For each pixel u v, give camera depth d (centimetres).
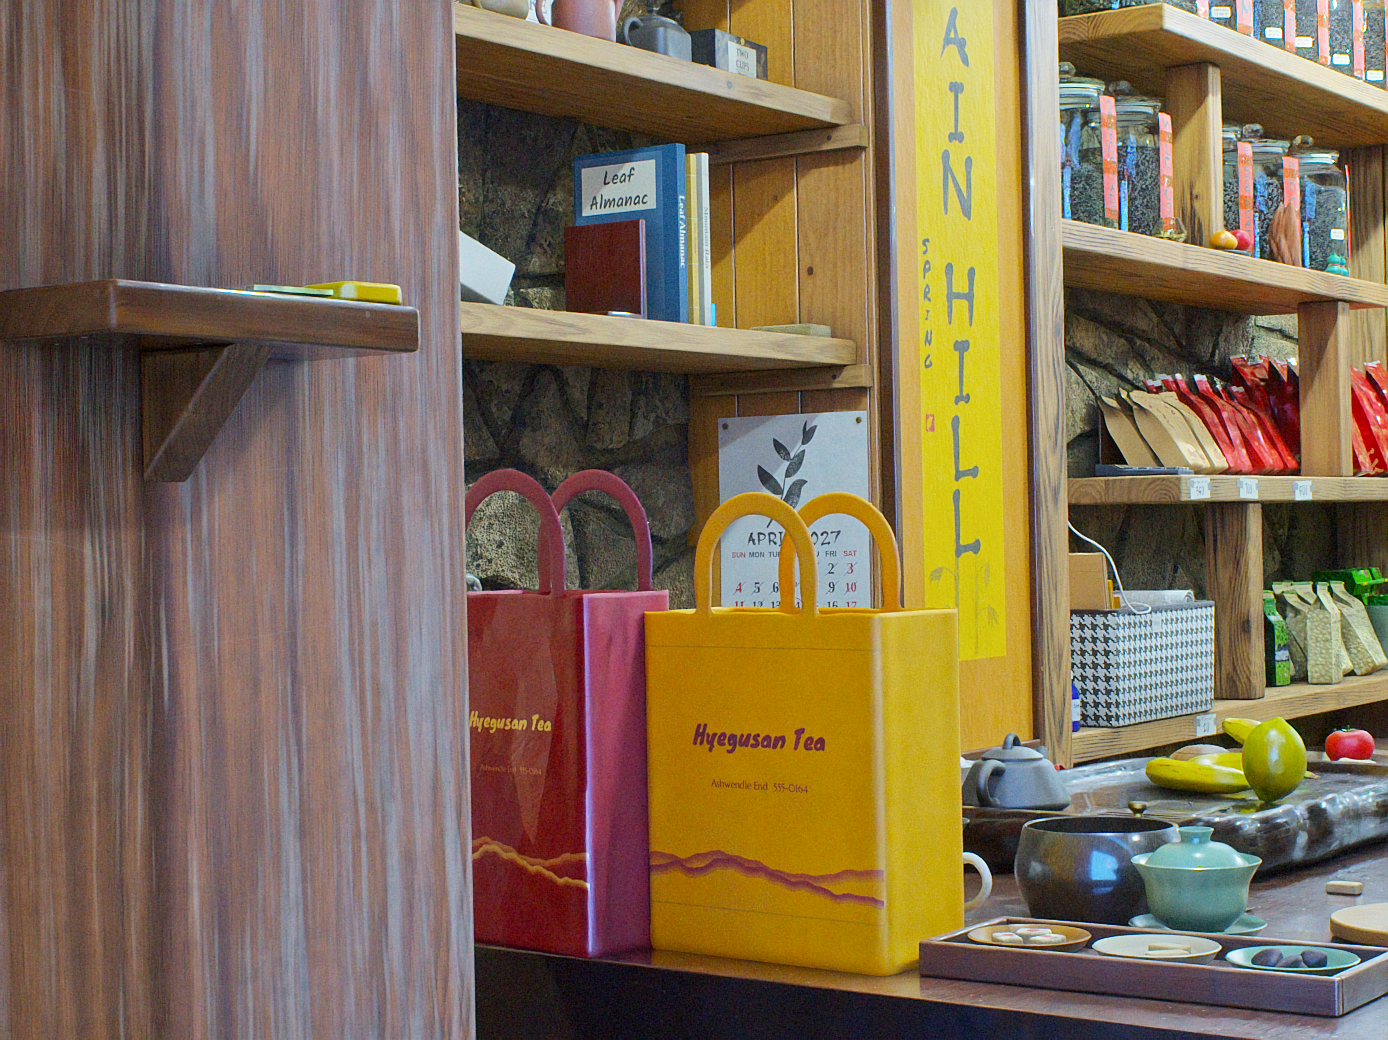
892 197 328.8
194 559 76.9
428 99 86.5
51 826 72.1
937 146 342.0
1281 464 477.9
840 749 172.2
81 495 73.2
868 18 329.3
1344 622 500.6
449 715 86.8
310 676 81.1
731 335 305.5
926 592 337.2
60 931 72.3
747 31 340.1
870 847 170.5
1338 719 552.1
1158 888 178.1
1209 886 176.3
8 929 70.7
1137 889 187.0
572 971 180.8
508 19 270.3
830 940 173.0
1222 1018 153.5
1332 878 211.7
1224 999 157.3
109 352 74.2
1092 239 384.6
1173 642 404.7
